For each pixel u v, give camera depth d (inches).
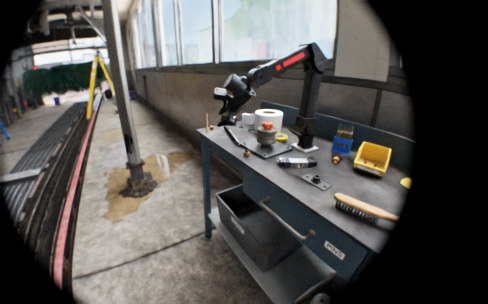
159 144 126.05
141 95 307.69
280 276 34.38
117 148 122.28
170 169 94.85
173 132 147.90
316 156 29.60
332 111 39.41
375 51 28.54
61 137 147.68
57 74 248.92
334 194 20.61
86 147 115.18
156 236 56.67
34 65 305.56
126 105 67.28
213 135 40.47
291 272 34.90
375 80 29.98
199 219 63.05
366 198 19.26
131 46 293.26
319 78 27.37
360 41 30.53
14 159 109.09
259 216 50.04
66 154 112.84
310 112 29.27
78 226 59.63
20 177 84.60
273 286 32.60
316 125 37.62
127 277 43.78
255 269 36.39
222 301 38.22
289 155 30.43
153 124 170.73
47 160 107.76
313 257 37.43
